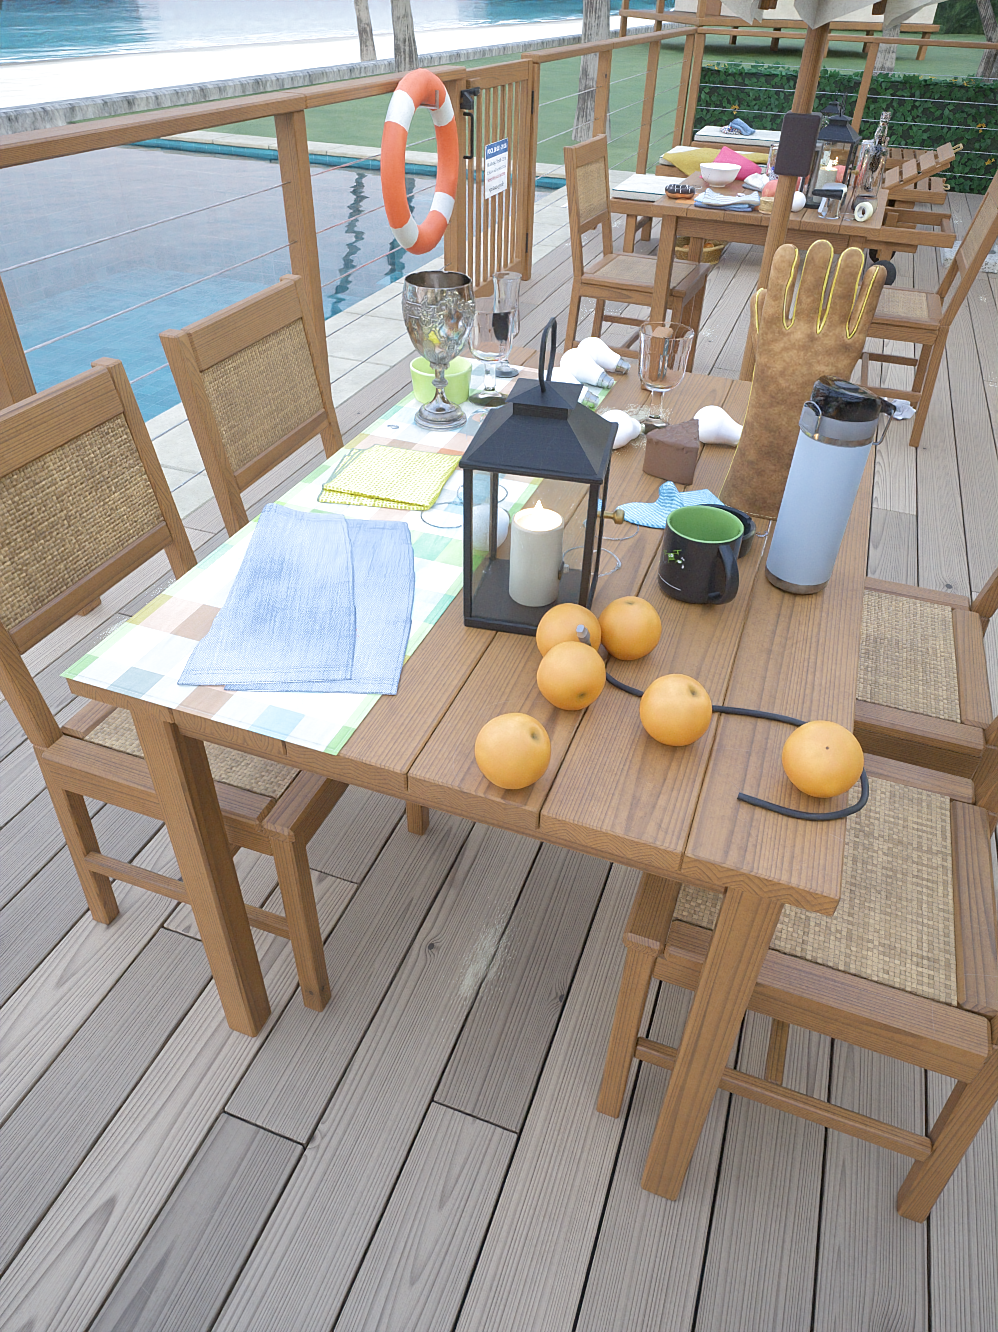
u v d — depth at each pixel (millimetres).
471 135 3759
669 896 1095
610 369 1685
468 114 3716
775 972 1015
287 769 1251
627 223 5301
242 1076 1364
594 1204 1230
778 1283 1162
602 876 1680
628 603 957
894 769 1286
